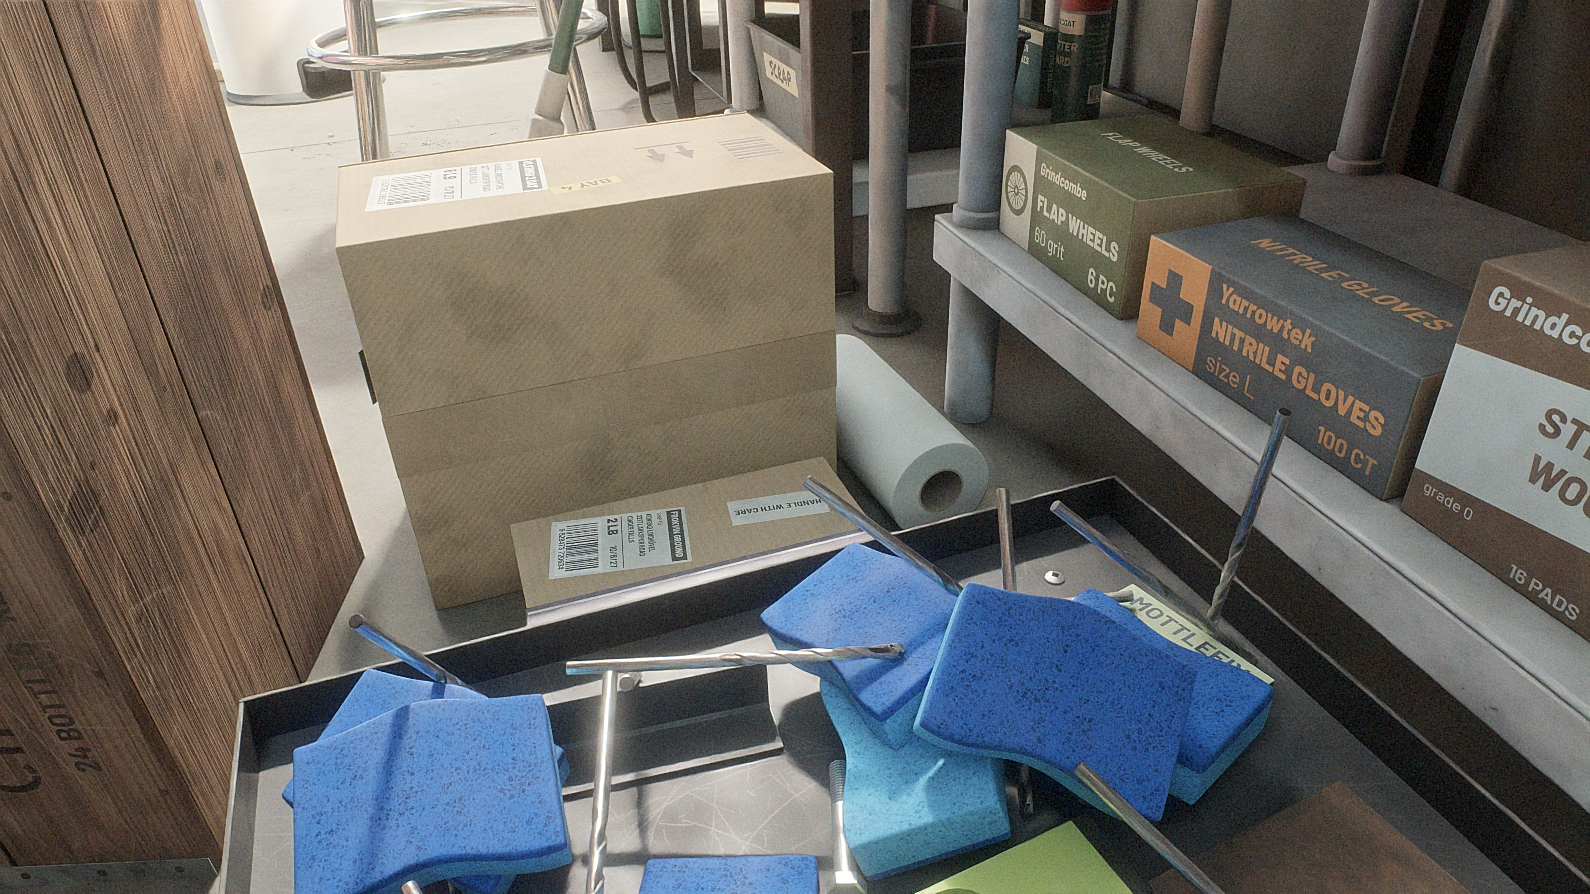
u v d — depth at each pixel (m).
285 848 0.448
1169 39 1.989
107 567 0.514
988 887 0.394
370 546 0.873
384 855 0.378
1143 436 0.979
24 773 0.545
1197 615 0.506
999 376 1.092
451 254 0.667
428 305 0.678
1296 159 1.715
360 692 0.444
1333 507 0.535
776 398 0.810
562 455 0.769
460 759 0.402
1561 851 0.576
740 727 0.497
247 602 0.656
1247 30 1.784
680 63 1.874
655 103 2.201
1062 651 0.414
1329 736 0.480
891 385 0.899
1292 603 0.769
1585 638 0.443
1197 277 0.640
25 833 0.570
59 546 0.478
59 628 0.493
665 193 0.703
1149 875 0.422
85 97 0.515
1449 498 0.498
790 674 0.530
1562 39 1.260
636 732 0.495
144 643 0.541
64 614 0.489
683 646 0.551
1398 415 0.516
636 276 0.720
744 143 0.804
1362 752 0.471
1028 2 1.701
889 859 0.416
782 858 0.380
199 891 0.588
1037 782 0.458
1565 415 0.433
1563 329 0.426
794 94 1.347
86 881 0.593
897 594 0.479
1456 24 1.353
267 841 0.451
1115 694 0.407
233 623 0.636
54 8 0.492
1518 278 0.441
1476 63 1.288
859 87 1.276
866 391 0.896
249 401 0.675
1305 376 0.571
